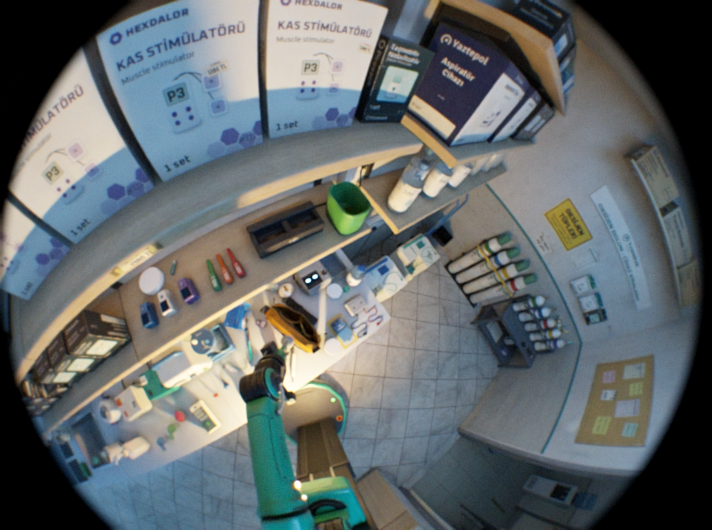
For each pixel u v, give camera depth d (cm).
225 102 15.5
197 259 47.2
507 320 176.1
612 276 87.9
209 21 6.5
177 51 7.3
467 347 208.7
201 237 49.6
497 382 191.7
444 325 211.4
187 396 65.5
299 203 61.6
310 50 15.0
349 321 97.9
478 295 218.9
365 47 16.9
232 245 51.3
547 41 10.3
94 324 22.9
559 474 121.9
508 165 134.1
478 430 148.4
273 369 34.4
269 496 14.8
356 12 11.7
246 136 21.2
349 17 12.2
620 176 57.0
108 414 40.6
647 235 49.9
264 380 29.0
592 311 110.1
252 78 14.8
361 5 10.8
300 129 25.7
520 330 176.9
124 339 31.3
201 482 95.0
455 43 24.6
